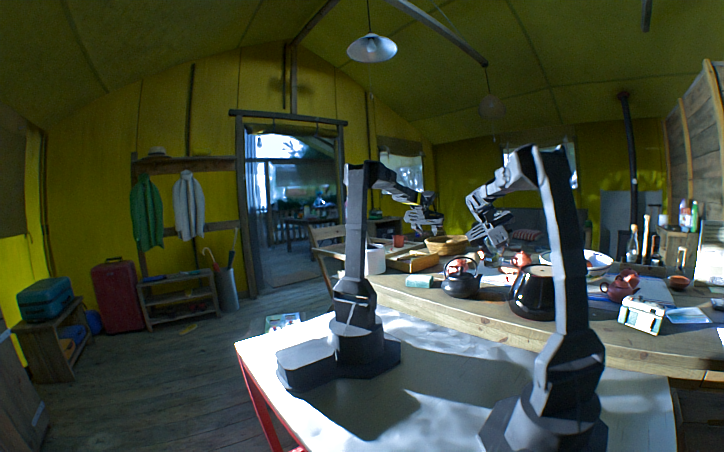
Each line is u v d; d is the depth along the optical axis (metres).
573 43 1.682
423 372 0.461
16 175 0.789
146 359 1.340
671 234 1.080
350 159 3.643
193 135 2.310
